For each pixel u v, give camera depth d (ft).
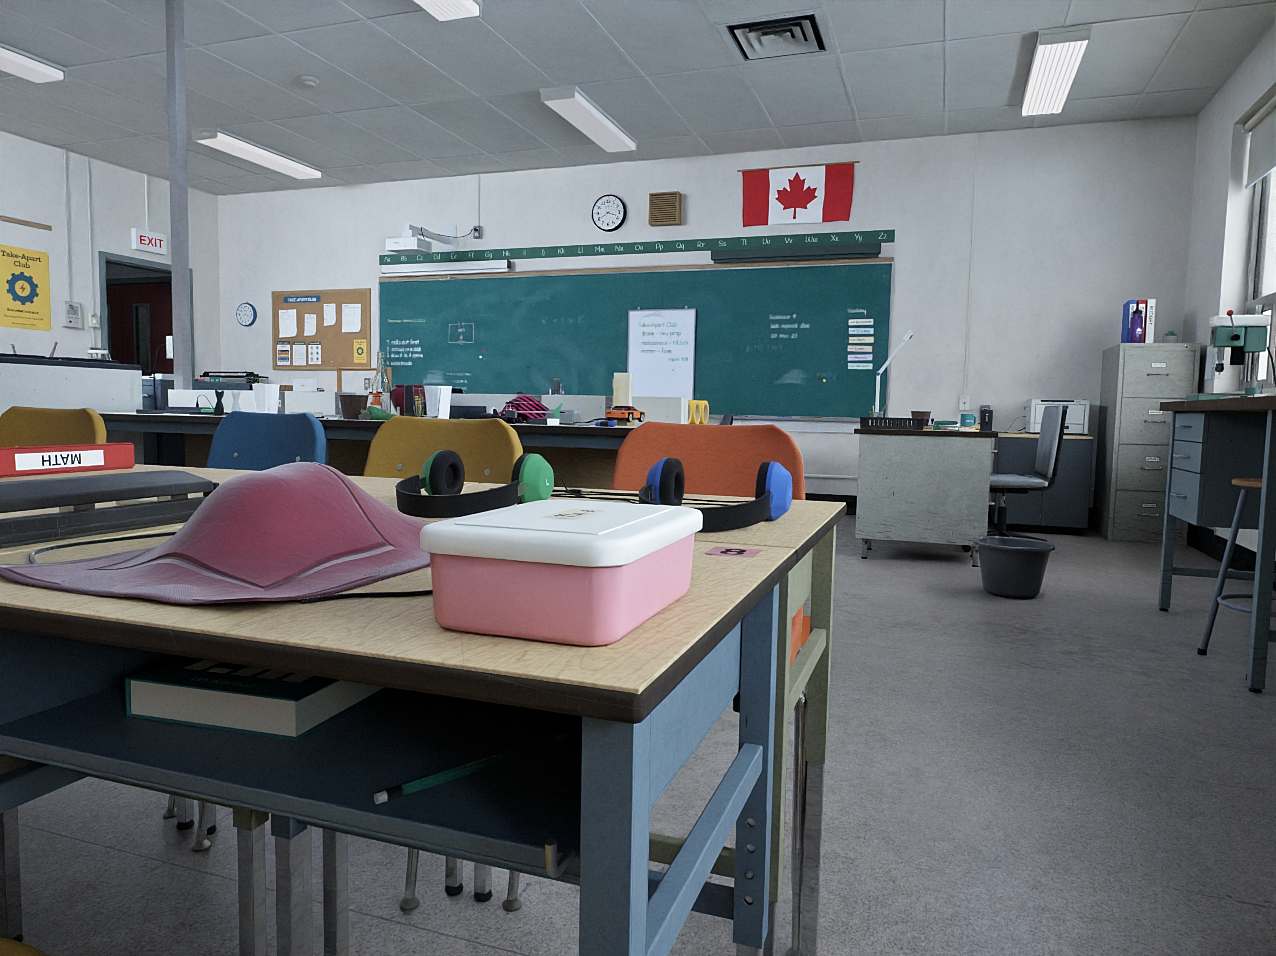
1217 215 17.807
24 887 4.756
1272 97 15.613
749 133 21.620
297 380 13.909
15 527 2.414
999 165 21.068
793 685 3.127
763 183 22.979
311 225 28.059
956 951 4.350
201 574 1.927
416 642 1.524
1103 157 20.305
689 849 1.947
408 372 27.150
